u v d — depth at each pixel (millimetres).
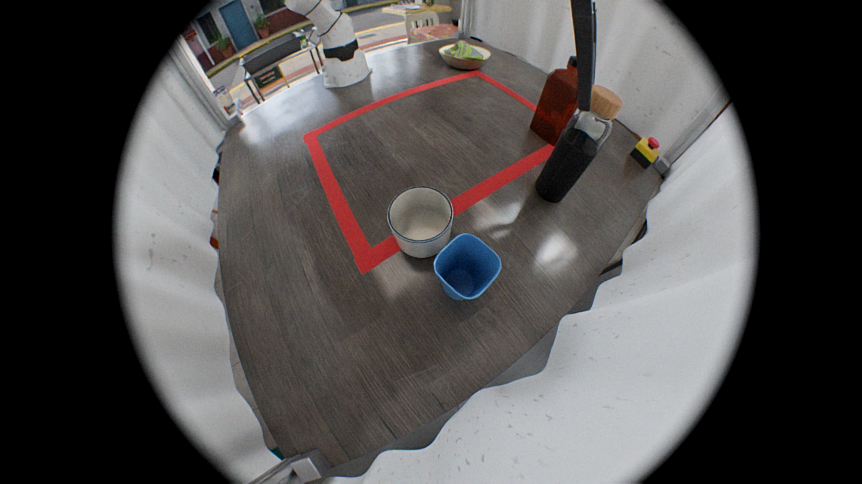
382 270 332
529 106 537
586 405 120
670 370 80
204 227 339
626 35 345
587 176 422
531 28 604
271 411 220
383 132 475
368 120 500
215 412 151
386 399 247
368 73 640
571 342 233
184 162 298
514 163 430
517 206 383
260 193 406
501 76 624
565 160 293
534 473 72
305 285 318
